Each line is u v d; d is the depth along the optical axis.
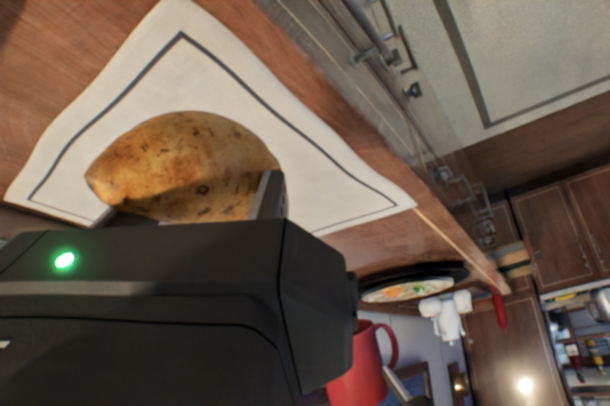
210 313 0.064
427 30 1.183
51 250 0.079
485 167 2.171
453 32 1.192
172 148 0.110
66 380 0.051
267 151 0.154
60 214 0.401
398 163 0.366
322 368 0.086
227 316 0.063
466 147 1.933
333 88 0.258
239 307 0.065
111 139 0.280
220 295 0.068
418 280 0.816
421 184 0.415
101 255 0.077
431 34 1.201
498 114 1.665
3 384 0.051
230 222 0.086
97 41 0.191
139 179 0.104
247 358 0.056
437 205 0.478
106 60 0.205
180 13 0.183
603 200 1.994
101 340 0.058
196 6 0.181
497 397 1.973
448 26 1.167
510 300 2.162
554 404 1.775
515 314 2.107
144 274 0.071
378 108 0.401
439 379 1.601
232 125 0.137
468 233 0.648
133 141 0.105
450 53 1.288
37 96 0.223
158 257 0.076
